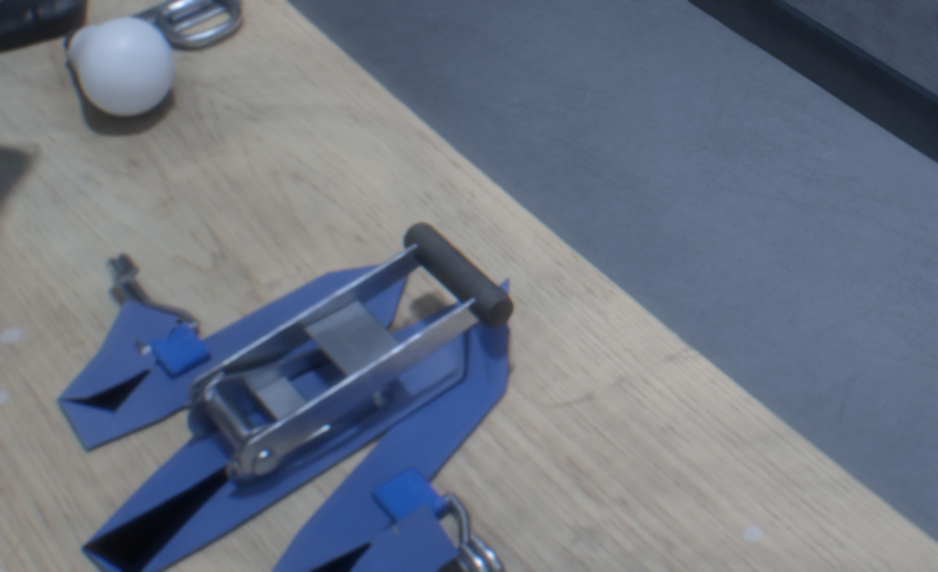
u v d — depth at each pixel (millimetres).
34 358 801
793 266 2159
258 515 732
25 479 735
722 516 750
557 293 867
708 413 803
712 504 756
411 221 908
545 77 2474
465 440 780
